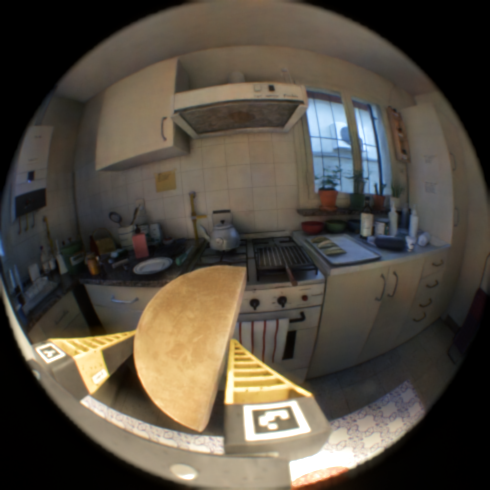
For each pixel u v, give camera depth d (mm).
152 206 1191
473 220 511
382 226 881
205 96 604
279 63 871
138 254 931
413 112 677
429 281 744
